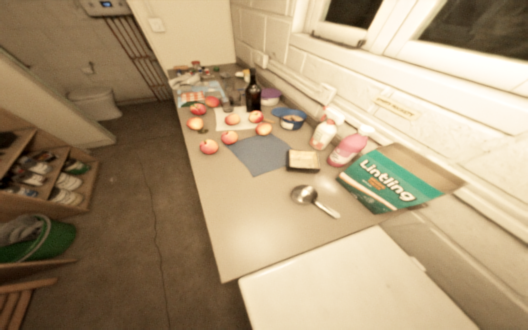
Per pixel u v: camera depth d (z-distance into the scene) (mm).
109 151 1872
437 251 514
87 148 1891
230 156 688
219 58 1492
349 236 525
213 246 450
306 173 627
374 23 480
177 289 1025
